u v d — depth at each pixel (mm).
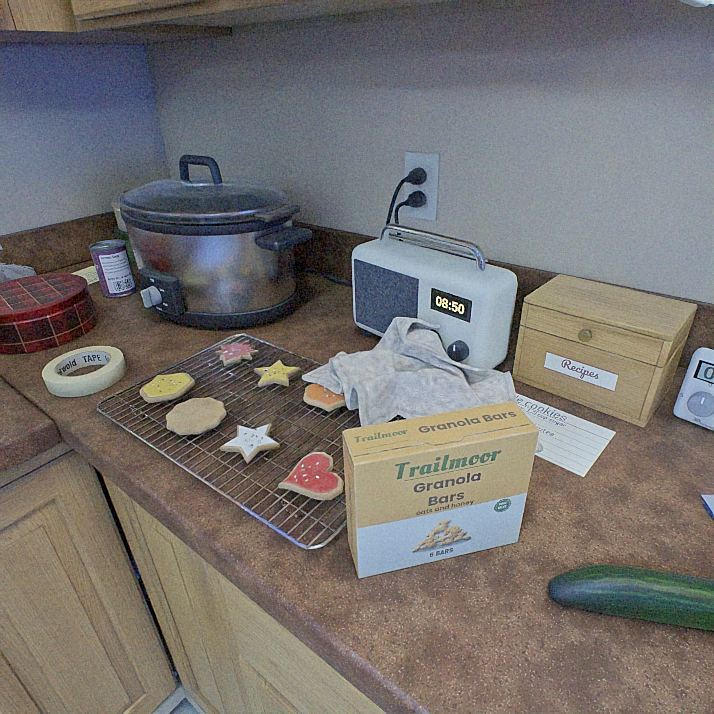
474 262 687
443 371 640
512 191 792
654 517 490
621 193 697
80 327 866
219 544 478
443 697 356
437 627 400
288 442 606
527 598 420
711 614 375
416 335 675
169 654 1133
